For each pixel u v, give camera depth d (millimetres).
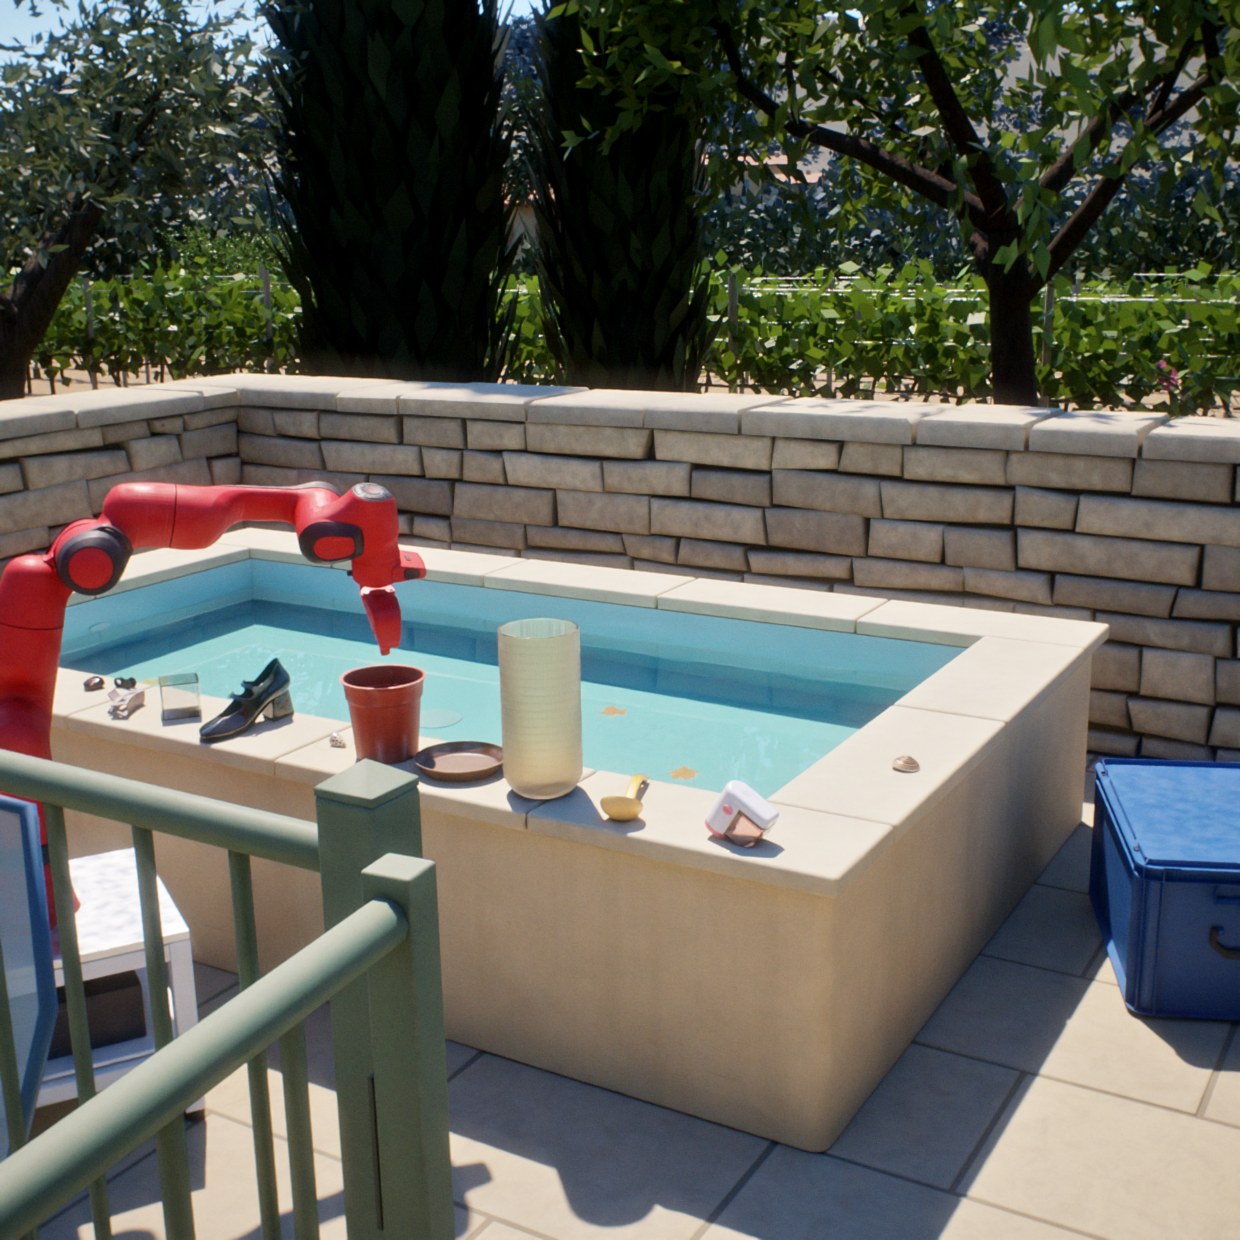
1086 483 4257
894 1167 2487
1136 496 4248
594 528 5124
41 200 7926
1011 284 7839
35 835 1315
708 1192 2433
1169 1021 2928
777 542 4781
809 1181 2456
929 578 4549
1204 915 2882
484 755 2914
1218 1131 2572
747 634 4074
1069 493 4332
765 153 9263
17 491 5031
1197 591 4180
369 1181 1031
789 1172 2481
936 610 3982
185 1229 752
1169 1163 2487
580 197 9541
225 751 2994
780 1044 2509
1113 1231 2322
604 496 5077
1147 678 4281
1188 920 2889
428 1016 931
